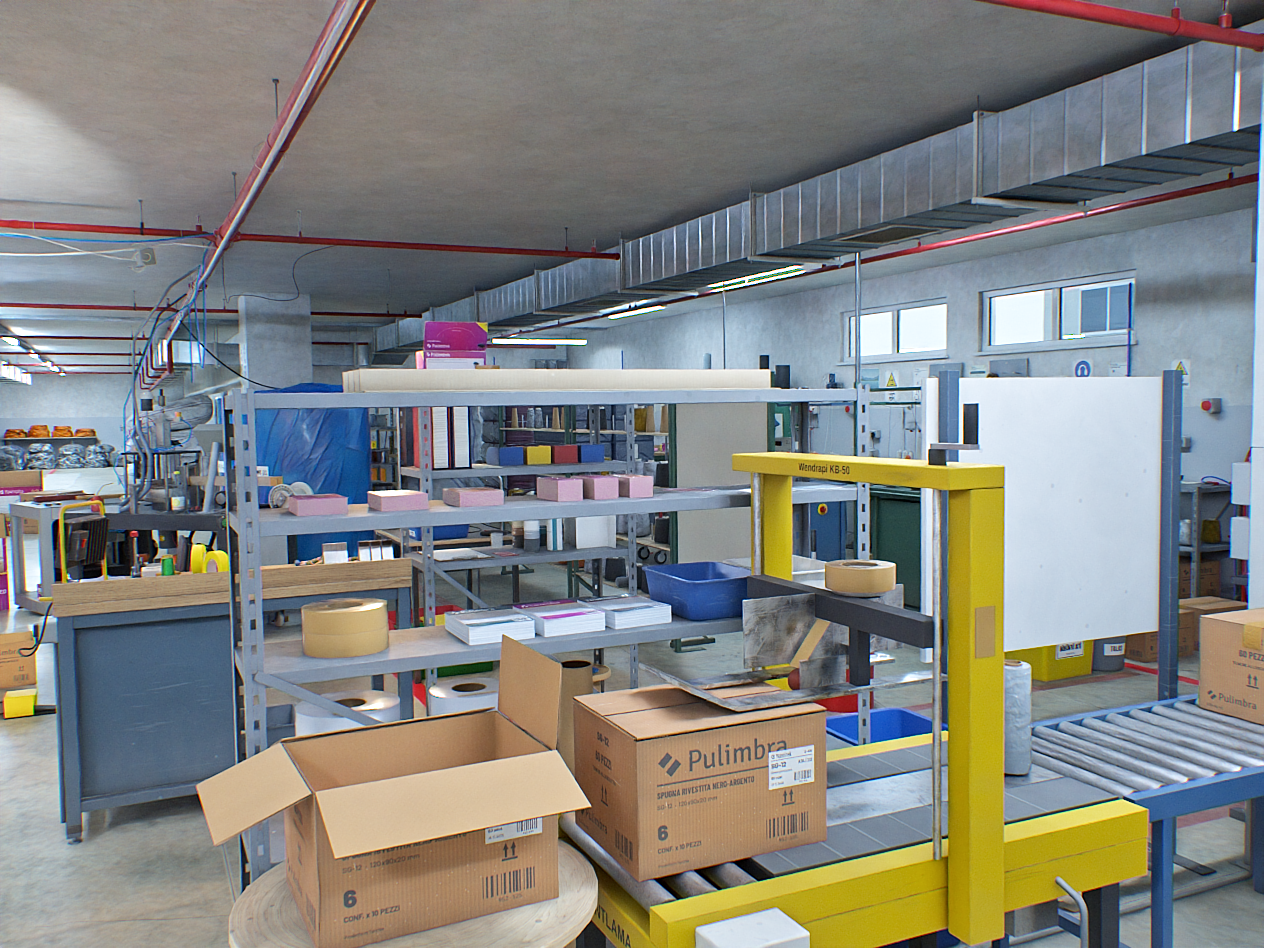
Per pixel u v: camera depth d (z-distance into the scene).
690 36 3.605
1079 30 3.630
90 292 10.909
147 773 3.823
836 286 11.186
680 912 1.791
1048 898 2.112
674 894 1.983
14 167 5.405
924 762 2.507
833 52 3.795
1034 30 3.618
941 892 1.997
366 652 2.273
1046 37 3.691
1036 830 2.114
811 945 1.878
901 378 10.311
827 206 5.391
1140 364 7.898
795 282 10.858
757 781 1.993
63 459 29.488
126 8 3.310
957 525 1.921
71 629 3.655
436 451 4.202
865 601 2.145
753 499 2.545
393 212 6.705
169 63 3.825
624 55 3.787
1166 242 7.667
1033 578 3.199
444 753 2.046
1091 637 3.312
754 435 5.507
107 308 10.666
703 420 5.989
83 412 31.253
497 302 10.198
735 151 5.232
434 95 4.234
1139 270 7.875
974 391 3.065
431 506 2.388
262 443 8.911
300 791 1.669
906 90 4.271
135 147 5.016
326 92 4.181
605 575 7.497
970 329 9.448
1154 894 2.342
